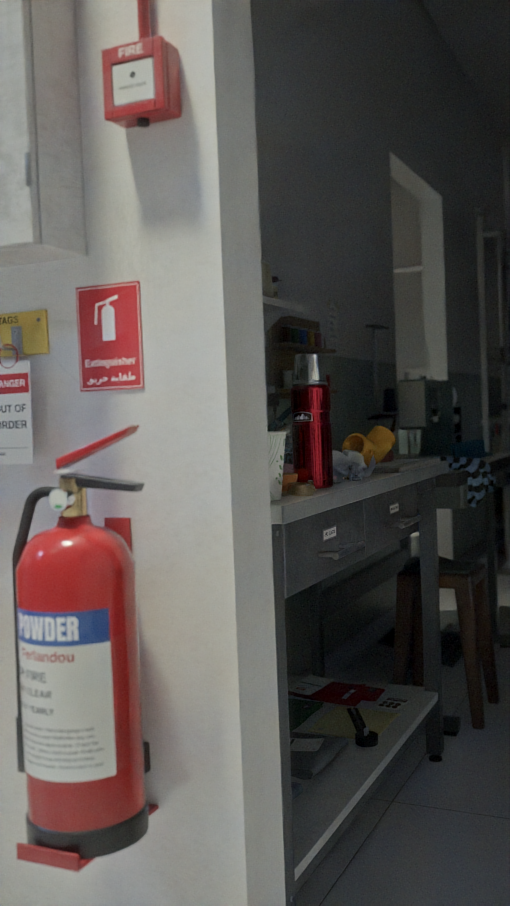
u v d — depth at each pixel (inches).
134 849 48.15
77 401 48.26
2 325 49.86
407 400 122.18
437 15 187.89
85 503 43.86
